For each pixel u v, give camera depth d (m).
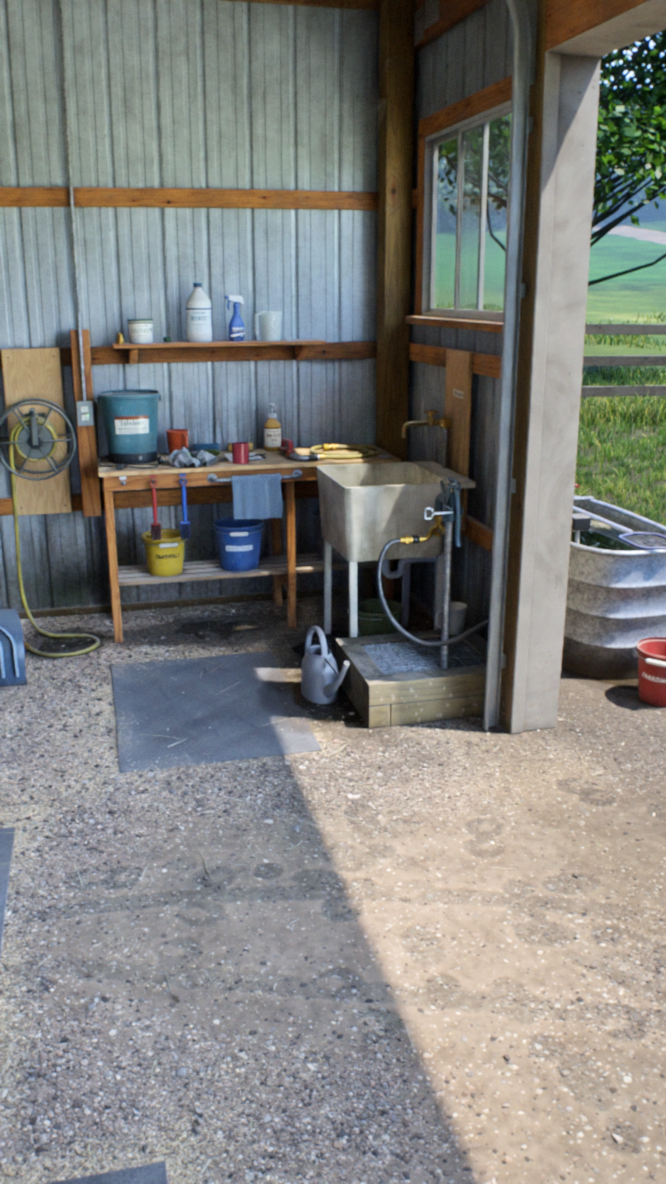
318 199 4.835
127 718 3.906
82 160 4.553
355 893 2.768
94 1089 2.065
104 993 2.361
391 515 4.194
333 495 4.323
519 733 3.776
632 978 2.406
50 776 3.439
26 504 4.902
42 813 3.193
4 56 4.355
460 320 4.188
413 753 3.616
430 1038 2.216
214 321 4.926
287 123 4.728
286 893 2.768
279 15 4.575
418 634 4.305
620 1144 1.918
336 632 4.885
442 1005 2.322
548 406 3.414
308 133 4.770
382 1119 1.991
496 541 3.568
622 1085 2.070
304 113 4.734
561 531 3.572
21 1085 2.072
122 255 4.724
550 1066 2.128
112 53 4.447
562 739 3.722
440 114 4.345
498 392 4.074
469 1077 2.100
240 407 5.090
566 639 4.371
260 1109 2.018
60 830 3.092
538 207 3.201
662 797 3.284
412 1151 1.912
